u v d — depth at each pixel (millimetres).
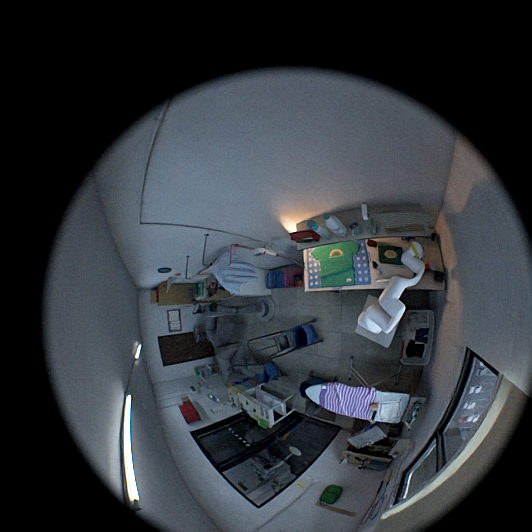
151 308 3165
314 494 847
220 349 4702
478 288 264
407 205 582
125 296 1235
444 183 209
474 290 305
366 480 895
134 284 1985
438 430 427
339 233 886
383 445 1386
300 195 748
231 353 3099
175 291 3083
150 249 991
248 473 3058
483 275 204
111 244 428
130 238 602
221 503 530
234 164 401
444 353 741
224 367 3252
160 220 633
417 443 605
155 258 1270
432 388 839
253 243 1567
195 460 1161
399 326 1688
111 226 300
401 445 848
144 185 238
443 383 619
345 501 630
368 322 770
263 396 2902
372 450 1325
